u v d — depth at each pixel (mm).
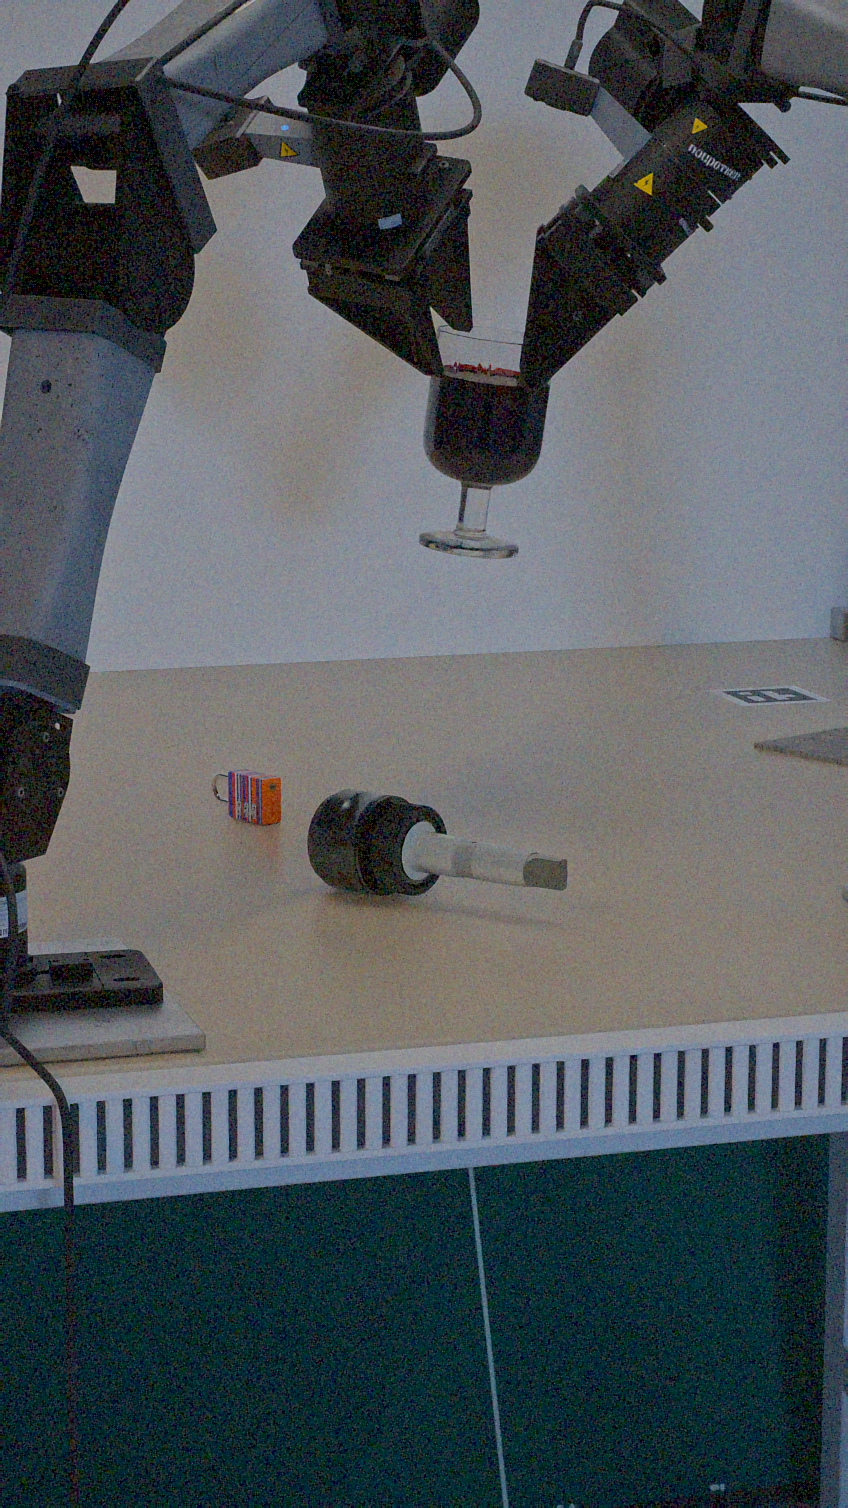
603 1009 1639
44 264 1637
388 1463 2990
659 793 2171
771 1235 3135
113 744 2339
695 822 2081
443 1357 3022
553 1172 3083
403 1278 3023
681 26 2002
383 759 2286
